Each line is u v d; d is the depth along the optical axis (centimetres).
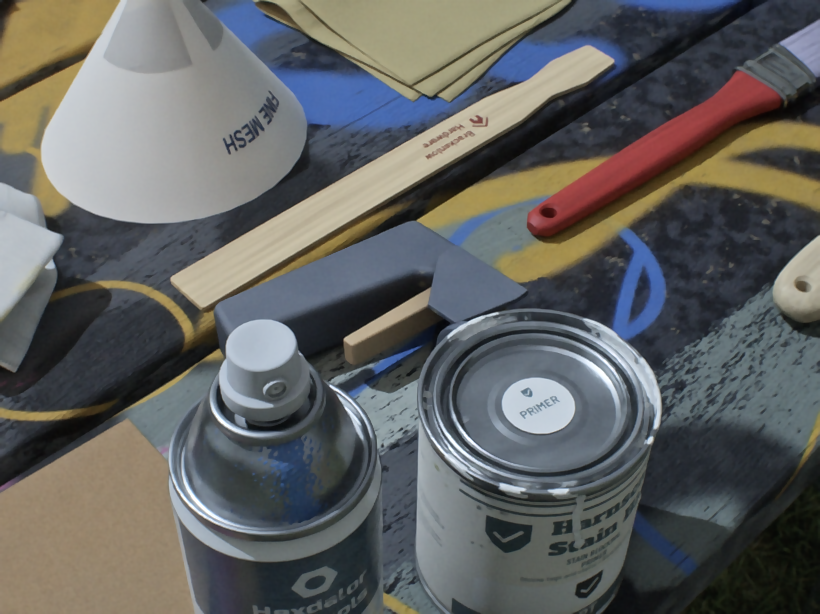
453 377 48.0
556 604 49.4
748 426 59.0
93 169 68.8
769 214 69.2
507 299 59.2
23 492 55.8
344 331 61.5
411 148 72.4
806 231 68.3
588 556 47.7
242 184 69.5
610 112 75.3
